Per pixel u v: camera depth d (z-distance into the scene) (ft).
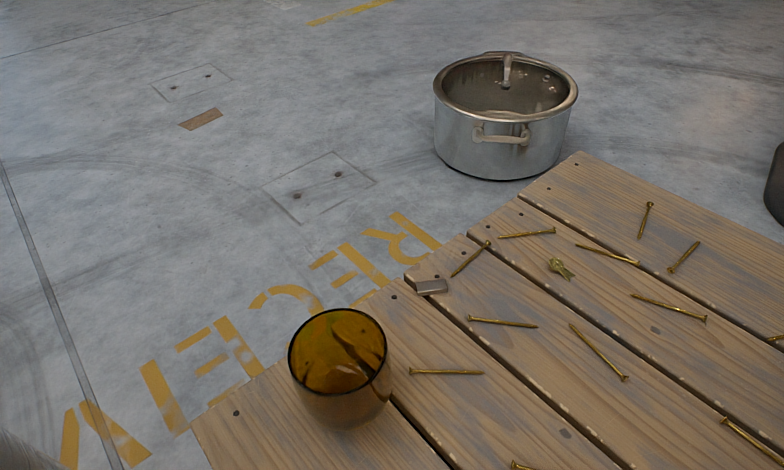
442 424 1.269
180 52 4.173
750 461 1.172
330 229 2.419
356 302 2.067
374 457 1.212
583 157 2.131
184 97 3.545
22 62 4.147
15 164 2.971
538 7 4.647
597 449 1.207
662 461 1.180
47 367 1.891
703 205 2.442
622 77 3.507
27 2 5.405
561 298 1.575
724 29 4.079
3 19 5.005
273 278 2.190
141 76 3.843
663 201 1.892
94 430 1.694
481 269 1.667
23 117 3.415
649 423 1.250
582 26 4.251
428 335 1.476
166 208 2.594
